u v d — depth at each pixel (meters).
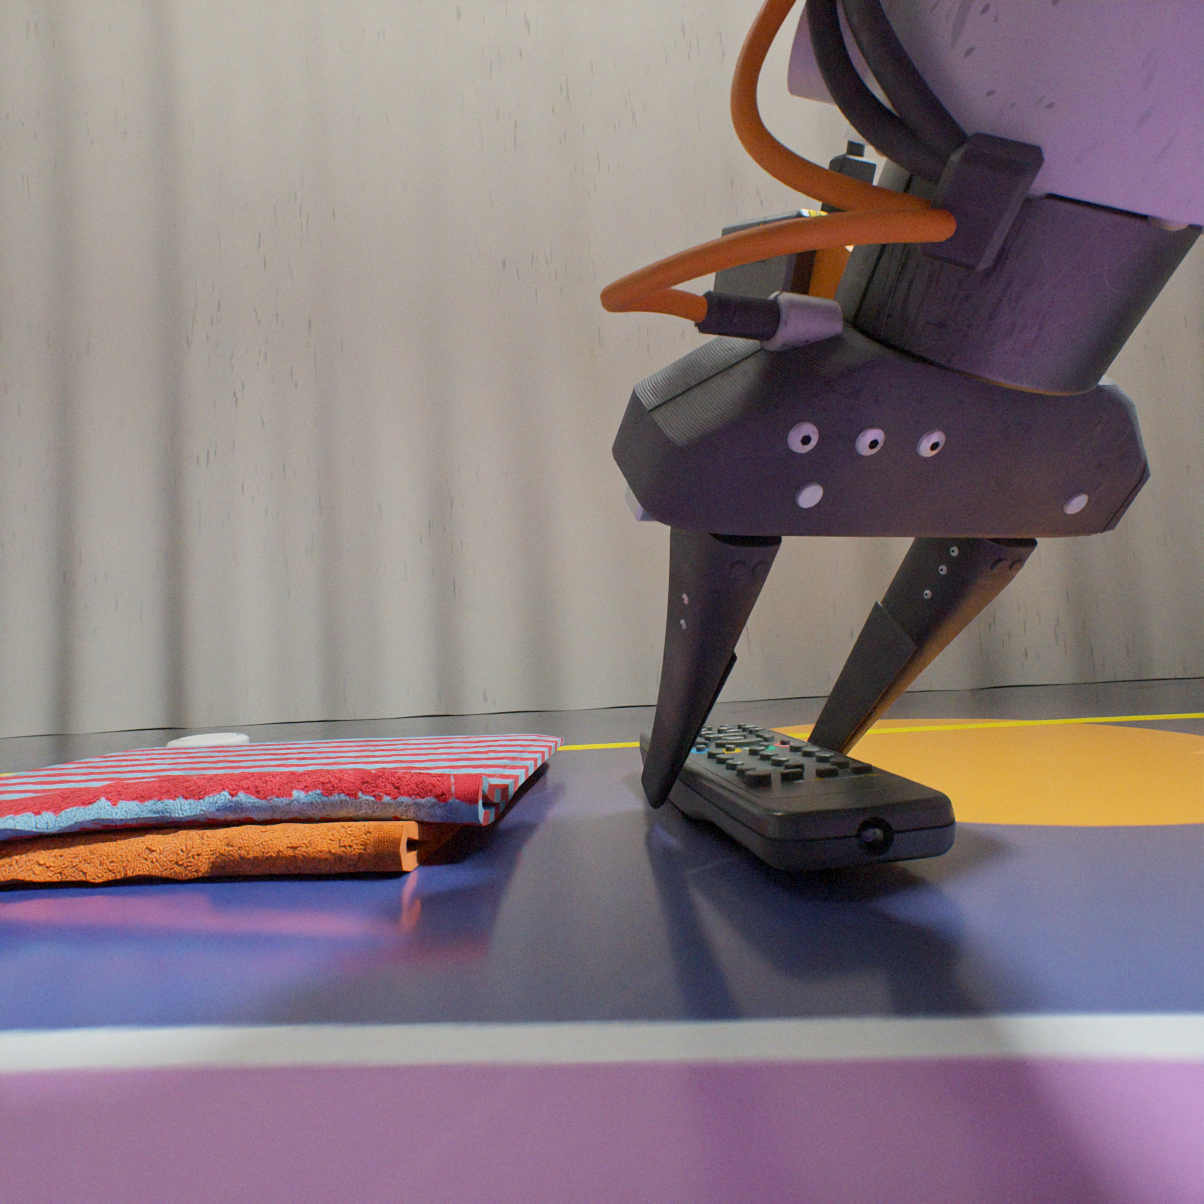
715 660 0.176
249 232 0.687
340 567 0.656
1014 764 0.277
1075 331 0.118
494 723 0.546
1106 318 0.118
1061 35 0.093
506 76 0.690
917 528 0.152
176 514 0.663
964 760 0.291
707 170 0.671
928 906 0.140
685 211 0.666
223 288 0.676
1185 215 0.099
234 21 0.703
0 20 0.703
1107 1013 0.100
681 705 0.191
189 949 0.138
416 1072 0.093
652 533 0.652
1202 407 0.640
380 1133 0.082
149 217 0.698
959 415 0.134
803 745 0.223
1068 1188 0.070
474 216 0.682
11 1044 0.108
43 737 0.624
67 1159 0.082
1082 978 0.109
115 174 0.696
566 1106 0.085
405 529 0.663
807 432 0.125
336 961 0.129
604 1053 0.095
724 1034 0.099
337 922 0.148
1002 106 0.099
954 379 0.129
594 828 0.215
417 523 0.667
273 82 0.704
